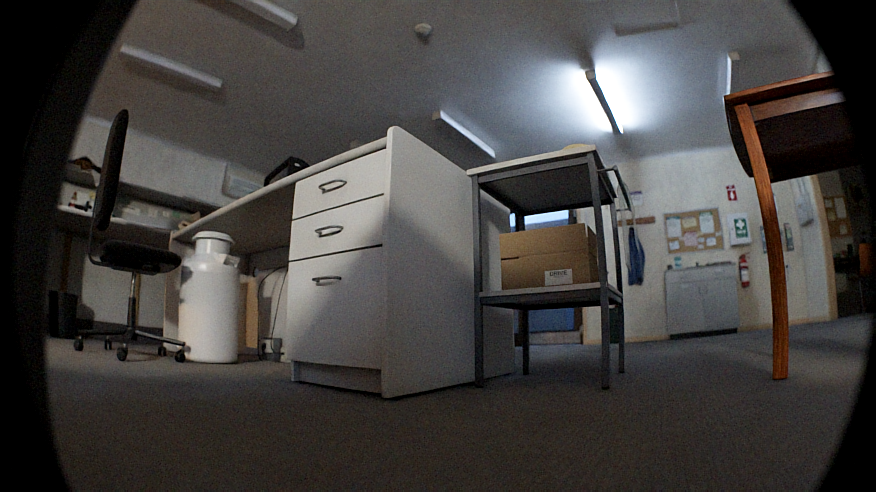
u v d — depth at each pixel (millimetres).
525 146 5199
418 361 1078
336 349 1087
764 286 4005
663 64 3087
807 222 3351
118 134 1175
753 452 311
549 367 1894
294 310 1211
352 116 4387
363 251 1079
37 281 119
